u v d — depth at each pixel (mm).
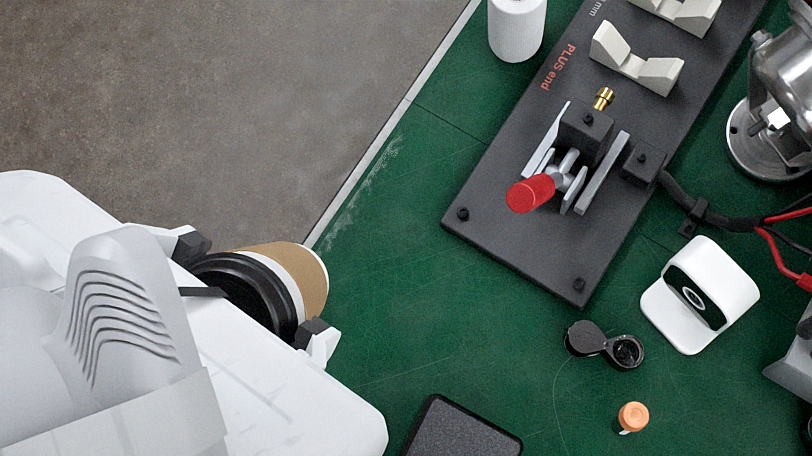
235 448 310
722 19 723
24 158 1653
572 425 652
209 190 1601
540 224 686
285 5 1700
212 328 363
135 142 1642
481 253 696
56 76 1698
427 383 670
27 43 1726
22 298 299
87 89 1684
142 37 1707
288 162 1603
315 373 366
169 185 1611
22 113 1681
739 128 697
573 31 732
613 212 684
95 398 279
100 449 262
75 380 281
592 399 656
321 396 355
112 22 1723
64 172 1637
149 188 1612
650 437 644
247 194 1592
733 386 650
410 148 727
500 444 601
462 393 665
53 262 360
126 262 268
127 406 265
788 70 596
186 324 281
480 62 745
